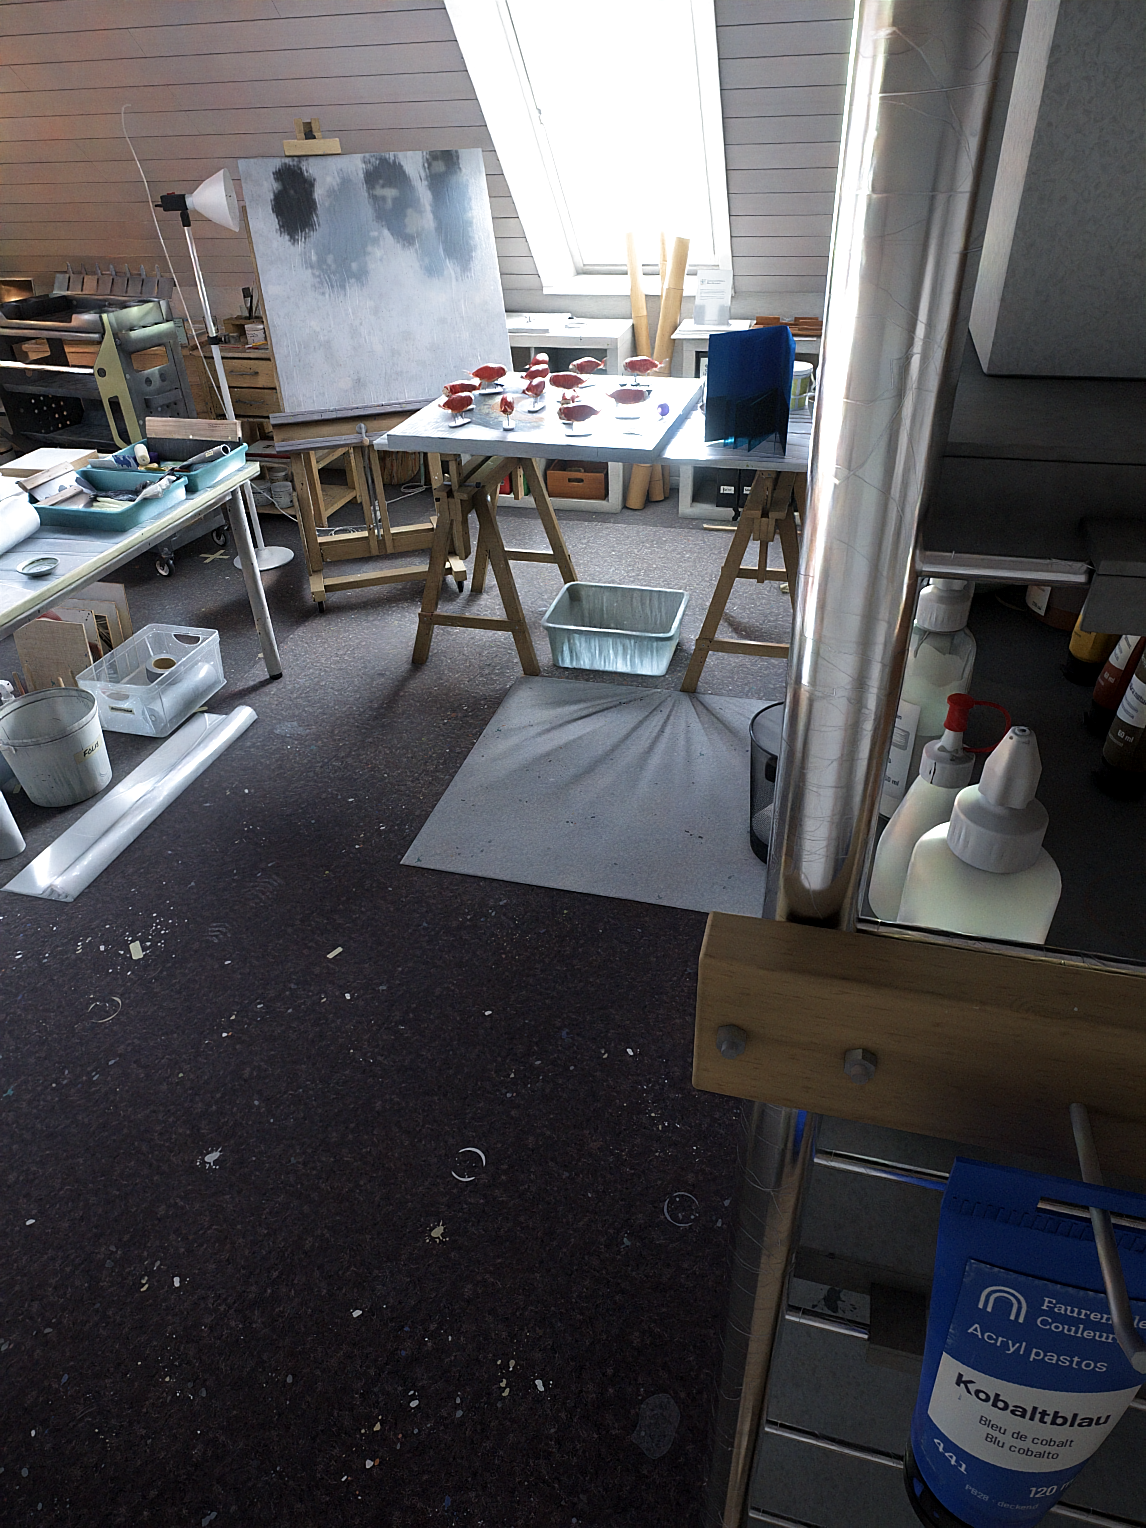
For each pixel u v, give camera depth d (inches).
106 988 84.99
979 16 5.38
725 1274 13.94
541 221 161.60
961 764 17.69
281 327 140.97
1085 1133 8.44
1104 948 19.17
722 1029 9.36
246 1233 65.96
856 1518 21.22
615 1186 67.99
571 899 92.63
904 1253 14.27
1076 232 8.49
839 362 6.64
